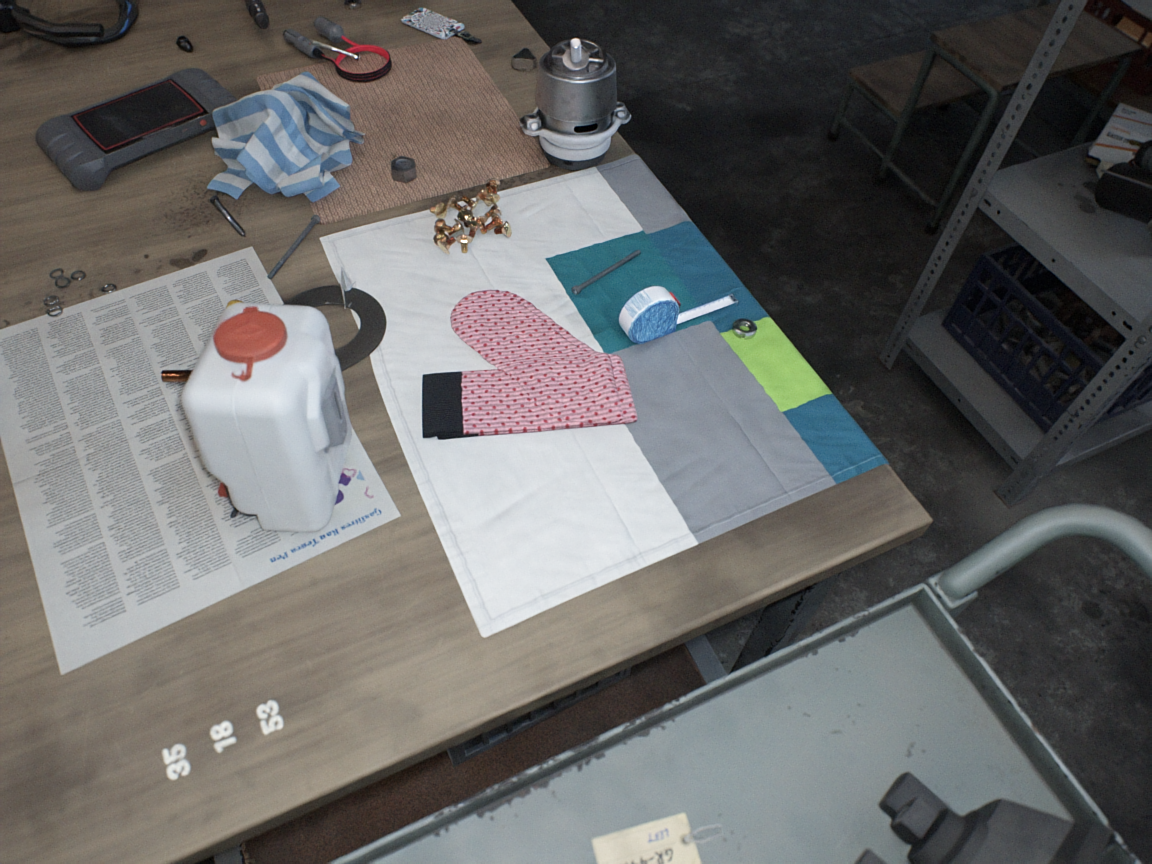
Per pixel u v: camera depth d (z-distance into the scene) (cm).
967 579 65.4
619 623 71.1
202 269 94.2
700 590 73.2
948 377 179.4
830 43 282.2
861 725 63.8
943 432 185.7
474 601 71.7
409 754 64.2
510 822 58.8
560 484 79.0
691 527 76.8
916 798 54.8
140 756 63.3
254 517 75.7
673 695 129.4
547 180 106.0
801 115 256.4
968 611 160.2
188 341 87.8
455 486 78.5
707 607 72.3
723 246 219.5
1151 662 155.5
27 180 102.3
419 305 92.2
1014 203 151.8
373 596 71.7
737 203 230.2
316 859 114.1
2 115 109.9
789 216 227.7
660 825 58.9
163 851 59.6
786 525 77.5
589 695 127.5
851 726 63.7
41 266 93.7
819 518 78.1
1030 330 166.2
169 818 60.9
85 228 97.7
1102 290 139.0
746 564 74.9
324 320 69.2
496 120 112.6
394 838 55.3
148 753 63.5
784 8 295.1
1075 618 160.2
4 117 109.6
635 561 74.5
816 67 273.0
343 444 77.5
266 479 67.8
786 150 245.5
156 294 91.7
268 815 61.3
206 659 67.9
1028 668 153.9
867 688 65.5
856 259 218.4
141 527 74.7
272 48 121.9
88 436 80.2
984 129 199.4
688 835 58.5
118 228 97.9
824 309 207.1
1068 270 143.7
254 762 63.4
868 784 61.3
